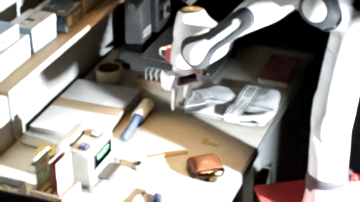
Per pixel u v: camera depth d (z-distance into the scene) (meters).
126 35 3.431
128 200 2.625
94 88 3.181
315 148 2.531
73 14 2.807
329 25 2.310
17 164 2.803
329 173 2.529
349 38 2.332
